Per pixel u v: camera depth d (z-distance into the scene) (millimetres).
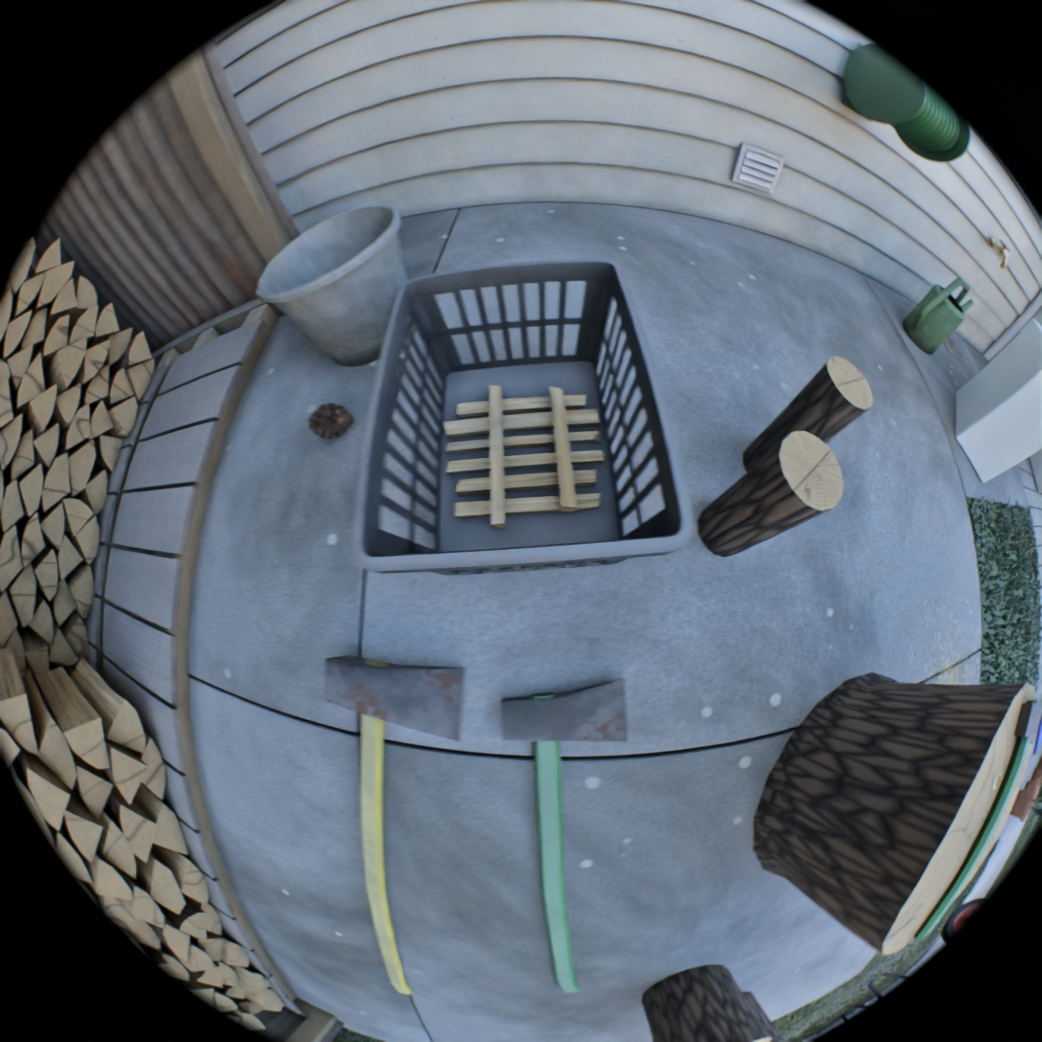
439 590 523
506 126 577
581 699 445
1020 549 439
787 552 519
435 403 558
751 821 391
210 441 536
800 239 781
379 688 422
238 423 638
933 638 443
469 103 486
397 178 705
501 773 443
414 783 437
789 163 513
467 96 462
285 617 514
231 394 623
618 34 240
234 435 629
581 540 533
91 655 385
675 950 299
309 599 522
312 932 297
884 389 621
